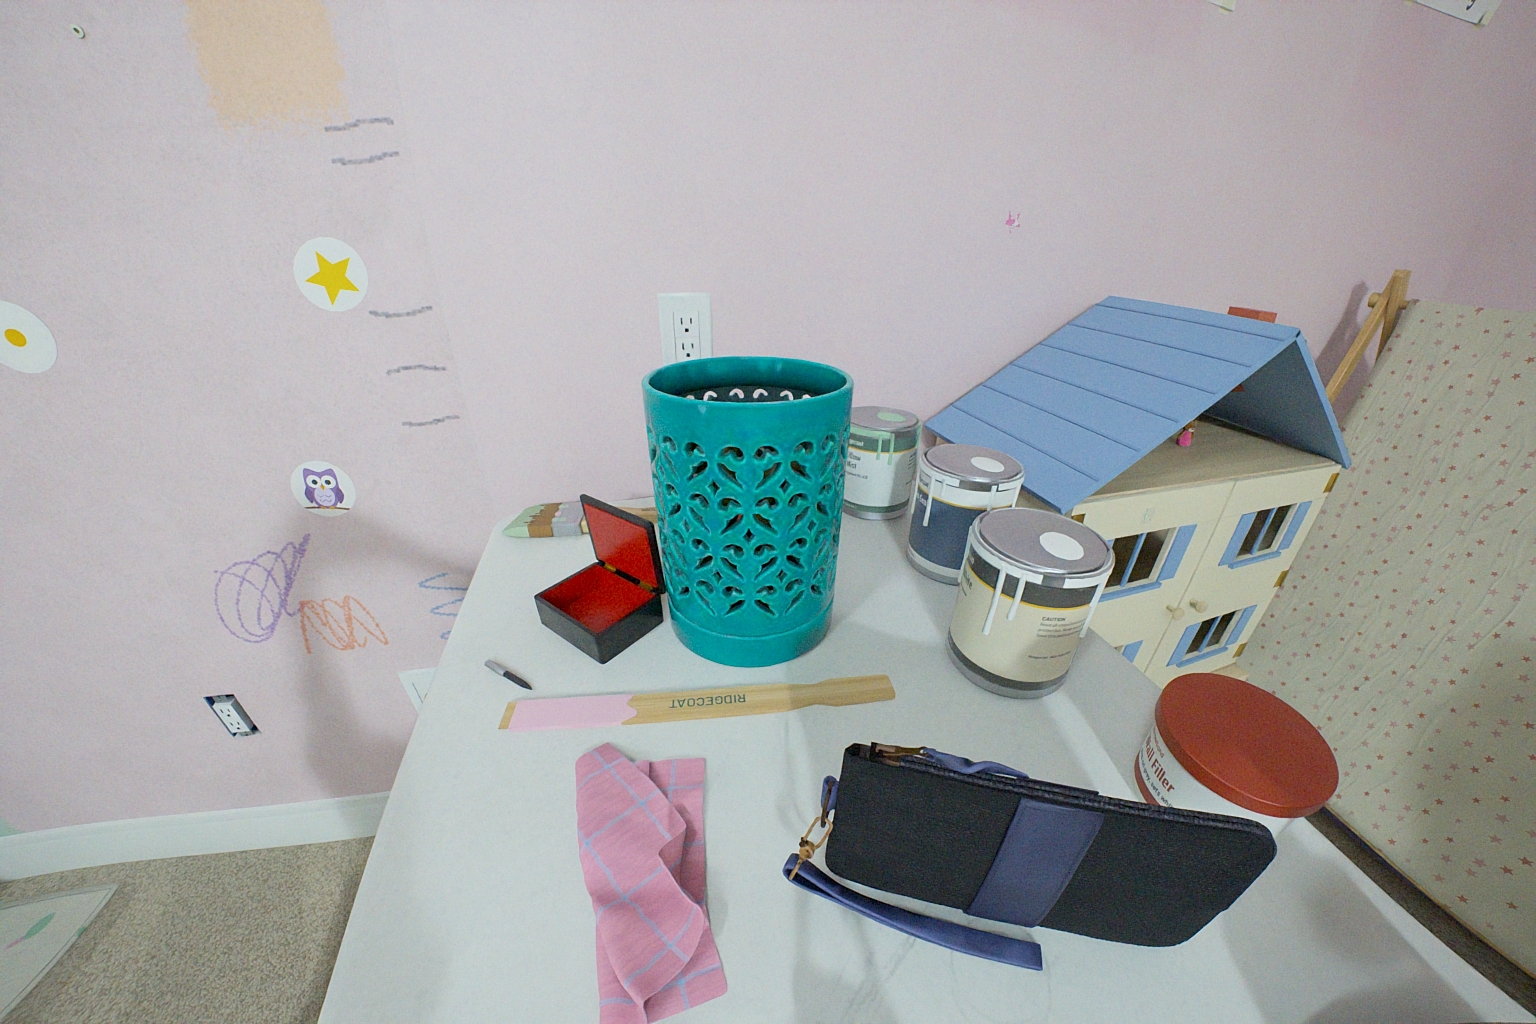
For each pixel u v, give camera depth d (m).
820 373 0.430
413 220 0.535
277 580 0.678
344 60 0.446
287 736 0.803
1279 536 0.736
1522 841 0.610
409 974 0.223
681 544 0.387
